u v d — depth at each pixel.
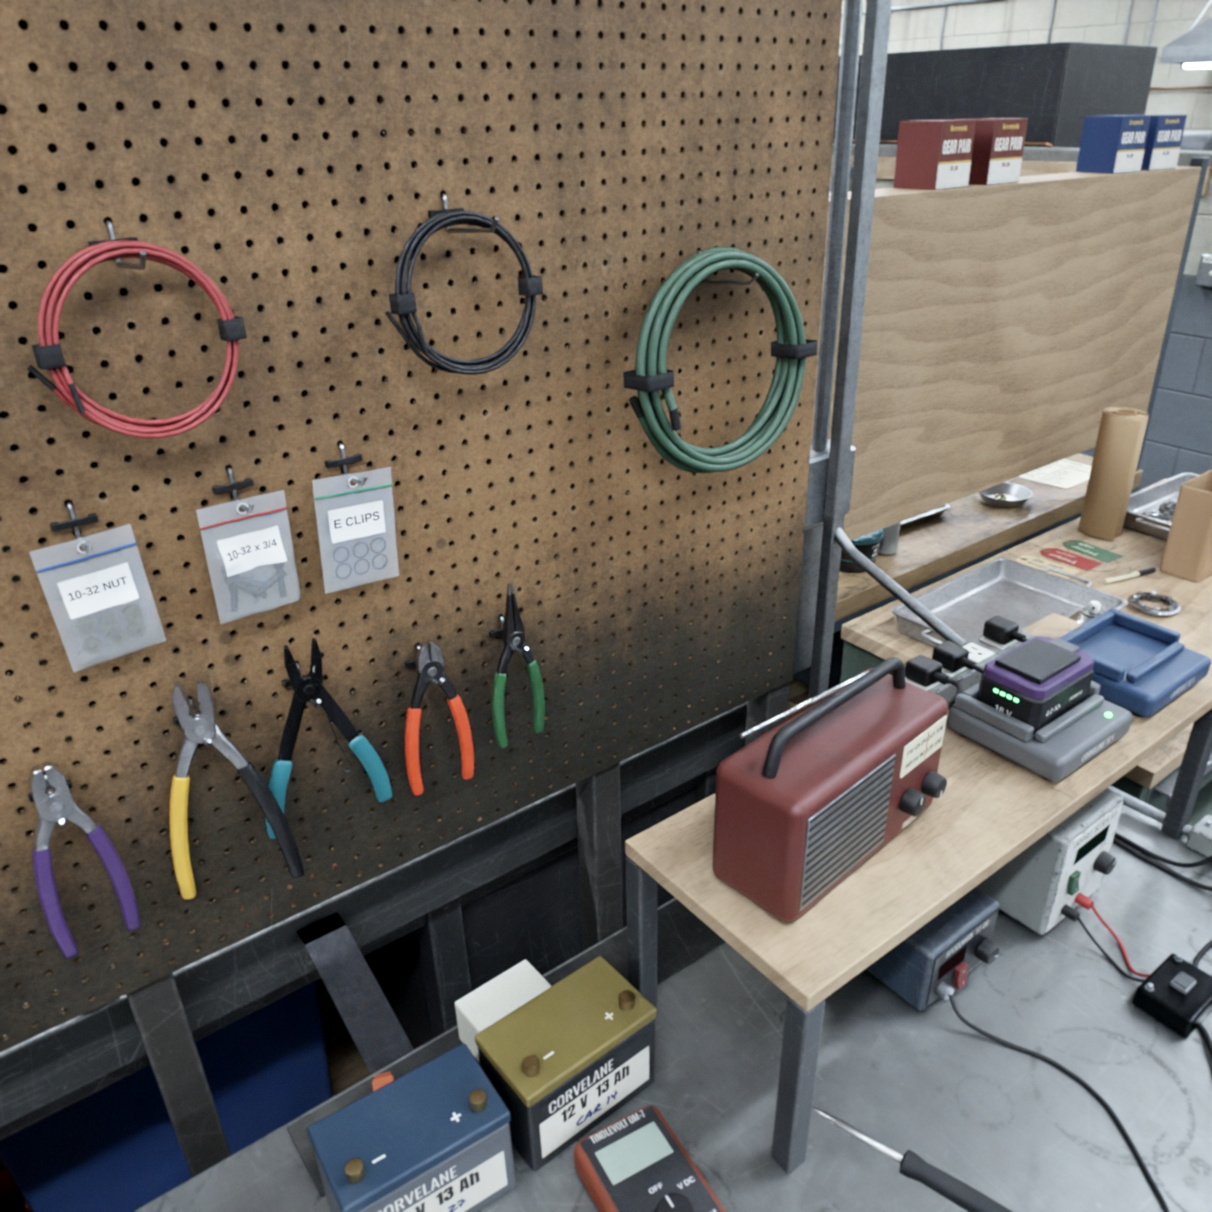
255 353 0.805
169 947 0.954
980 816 0.964
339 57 0.762
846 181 1.168
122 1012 1.019
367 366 0.868
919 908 0.855
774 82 1.030
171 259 0.712
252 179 0.756
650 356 0.991
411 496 0.942
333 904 1.141
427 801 1.091
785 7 1.004
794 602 1.372
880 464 1.838
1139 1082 0.952
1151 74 4.037
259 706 0.922
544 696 1.143
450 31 0.807
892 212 1.613
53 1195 1.325
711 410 1.143
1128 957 1.094
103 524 0.779
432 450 0.938
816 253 1.157
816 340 1.116
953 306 1.804
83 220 0.697
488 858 1.270
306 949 1.140
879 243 1.621
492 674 1.083
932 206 1.669
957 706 1.070
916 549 2.115
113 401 0.752
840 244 1.201
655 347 0.989
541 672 1.126
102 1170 1.363
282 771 0.933
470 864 1.254
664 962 1.103
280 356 0.818
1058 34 6.423
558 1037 0.893
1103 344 2.191
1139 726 1.095
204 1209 0.861
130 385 0.755
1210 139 3.575
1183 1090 0.942
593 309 0.993
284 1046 1.498
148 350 0.754
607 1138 0.875
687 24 0.941
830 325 1.244
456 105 0.833
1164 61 5.346
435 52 0.806
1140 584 1.951
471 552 1.008
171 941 0.953
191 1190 0.877
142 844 0.898
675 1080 0.970
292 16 0.732
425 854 1.205
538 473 1.024
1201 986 1.020
